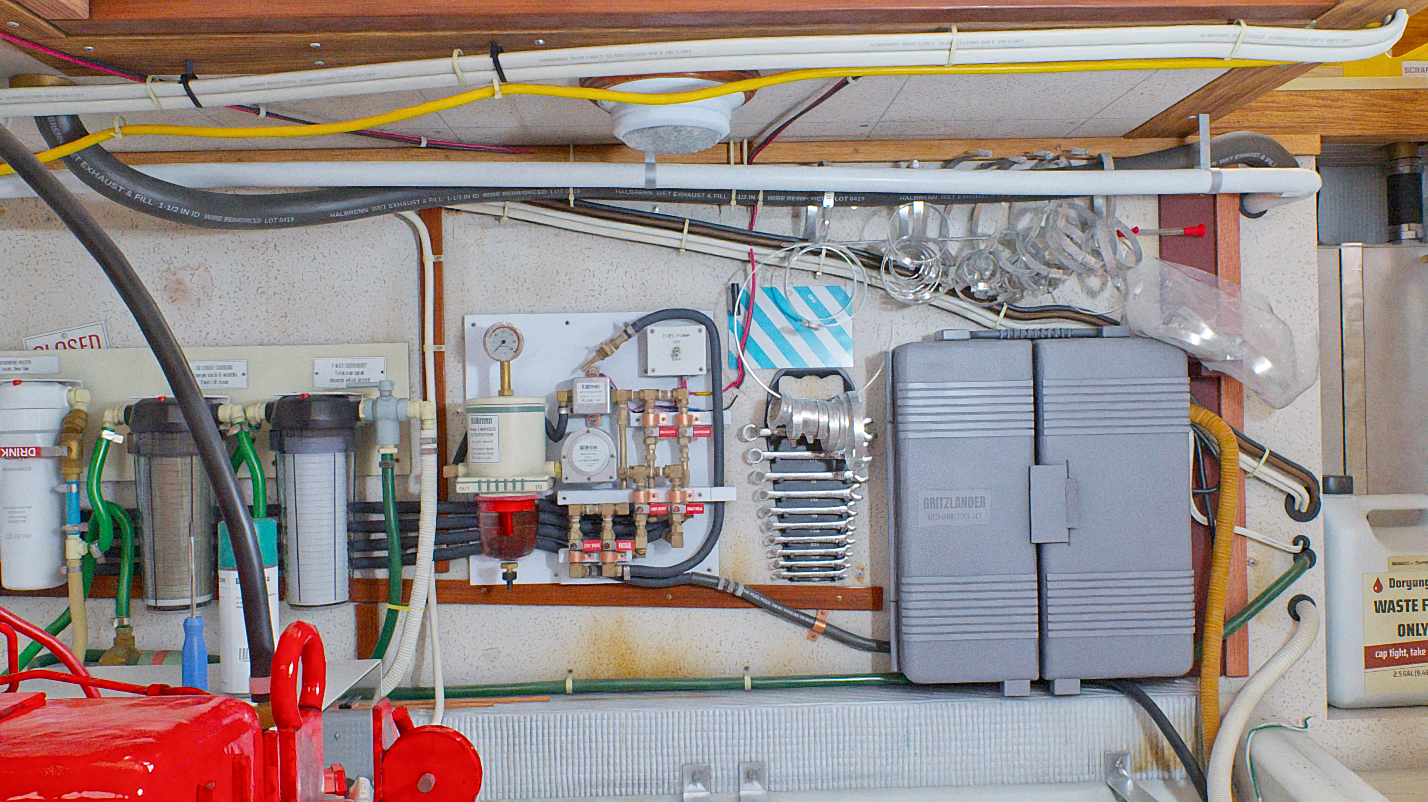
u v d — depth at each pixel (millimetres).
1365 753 1815
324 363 1759
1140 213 1807
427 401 1689
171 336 677
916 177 1599
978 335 1707
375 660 1524
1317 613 1736
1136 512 1665
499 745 1671
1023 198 1745
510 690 1751
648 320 1735
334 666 1492
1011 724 1691
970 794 1669
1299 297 1814
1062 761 1693
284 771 615
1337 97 1811
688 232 1789
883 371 1797
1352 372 2127
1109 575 1662
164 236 1768
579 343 1773
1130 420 1663
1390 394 2132
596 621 1784
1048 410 1660
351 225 1775
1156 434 1666
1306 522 1813
